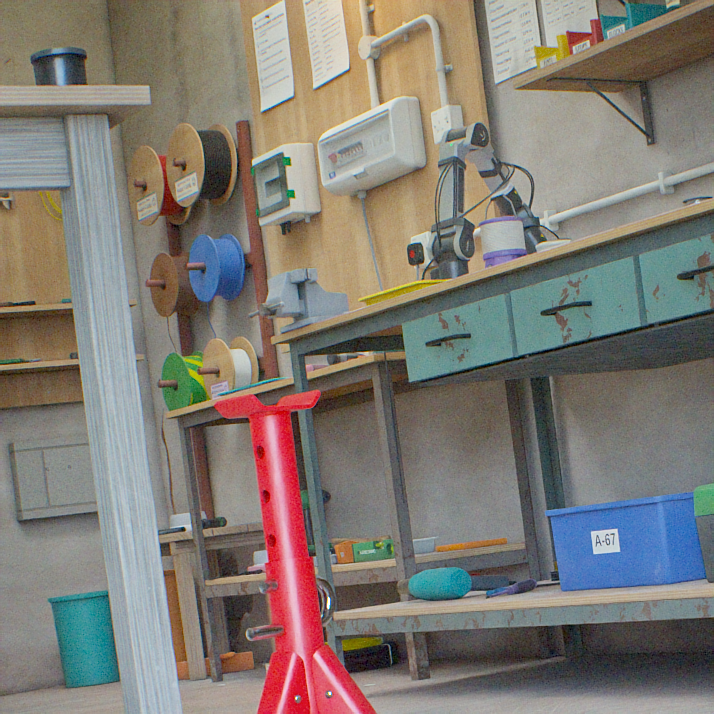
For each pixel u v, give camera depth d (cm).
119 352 209.0
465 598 436.1
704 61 431.5
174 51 636.3
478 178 499.1
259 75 583.3
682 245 333.6
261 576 540.7
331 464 586.3
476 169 499.3
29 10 657.2
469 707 393.6
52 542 657.6
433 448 540.0
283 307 434.6
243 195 609.3
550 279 367.7
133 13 658.3
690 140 438.9
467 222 438.6
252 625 641.0
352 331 427.4
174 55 636.6
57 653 657.3
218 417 548.4
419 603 441.2
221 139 601.5
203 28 617.9
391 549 500.1
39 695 616.7
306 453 450.5
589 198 471.0
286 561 197.3
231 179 603.0
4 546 647.3
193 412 559.2
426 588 442.3
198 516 572.2
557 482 491.6
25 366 635.8
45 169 205.7
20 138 204.1
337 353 457.7
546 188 484.0
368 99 536.1
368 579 493.4
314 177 562.7
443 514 540.2
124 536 208.7
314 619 198.6
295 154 559.3
